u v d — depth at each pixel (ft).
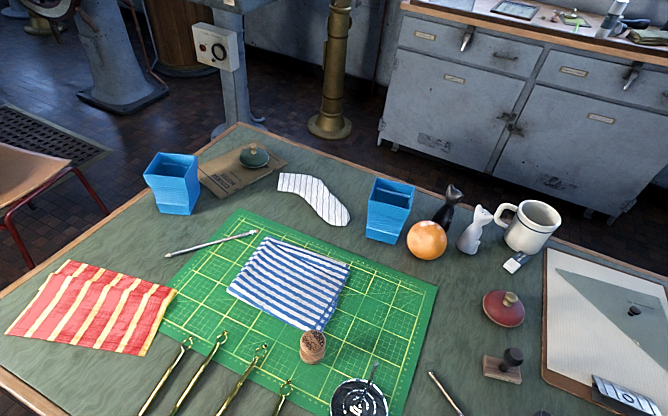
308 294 2.194
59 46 10.710
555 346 2.093
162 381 1.795
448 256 2.529
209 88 9.645
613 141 6.085
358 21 9.093
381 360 1.970
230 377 1.859
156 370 1.857
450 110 7.023
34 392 1.756
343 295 2.240
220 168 2.986
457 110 6.961
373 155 8.064
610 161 6.284
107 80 8.339
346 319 2.127
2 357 1.857
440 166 7.960
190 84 9.724
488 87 6.461
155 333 1.985
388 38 8.992
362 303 2.210
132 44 11.214
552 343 2.104
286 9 9.770
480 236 2.685
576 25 5.927
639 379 1.997
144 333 1.981
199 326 2.031
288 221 2.653
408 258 2.491
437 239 2.323
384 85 9.713
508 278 2.431
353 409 1.732
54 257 2.293
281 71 10.659
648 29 6.087
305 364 1.925
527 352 2.071
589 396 1.916
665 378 2.014
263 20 10.279
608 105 5.817
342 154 8.006
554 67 5.836
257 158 2.980
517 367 1.954
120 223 2.524
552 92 6.056
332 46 7.264
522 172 7.103
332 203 2.780
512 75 6.229
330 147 8.158
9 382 1.780
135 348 1.923
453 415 1.808
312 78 10.485
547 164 6.793
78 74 9.646
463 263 2.494
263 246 2.418
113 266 2.275
